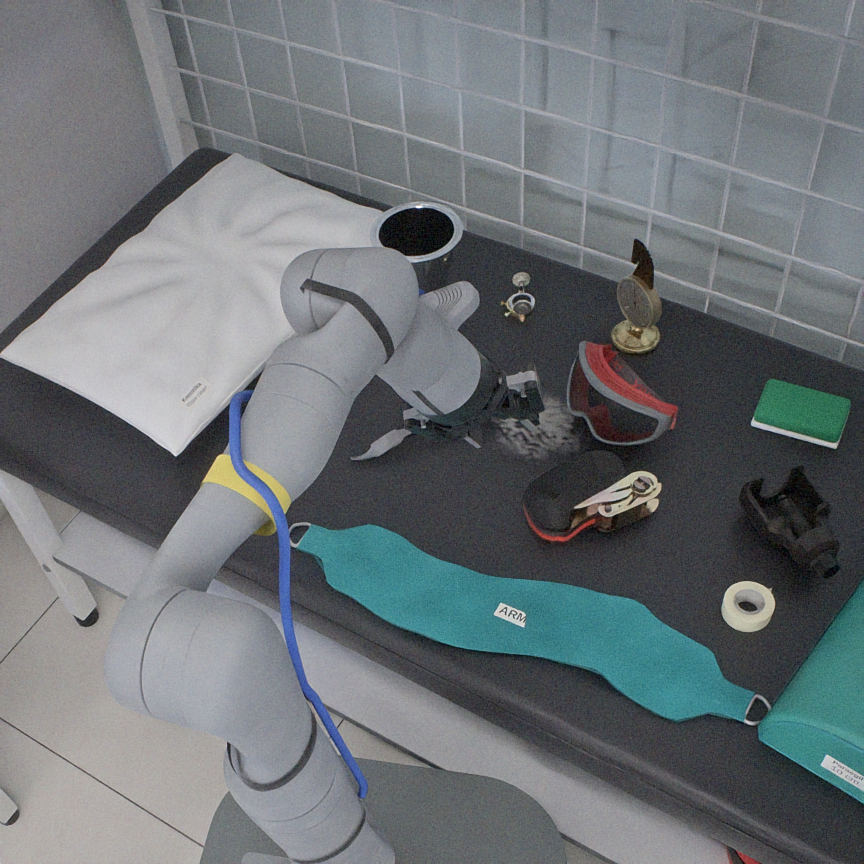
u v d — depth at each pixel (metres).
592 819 1.527
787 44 1.286
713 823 1.175
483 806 1.464
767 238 1.516
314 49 1.615
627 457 1.386
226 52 1.812
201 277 1.502
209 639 0.722
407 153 1.688
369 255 0.822
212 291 1.480
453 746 1.604
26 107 1.804
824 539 1.224
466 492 1.386
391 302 0.824
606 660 1.228
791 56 1.295
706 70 1.372
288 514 1.400
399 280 0.824
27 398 1.556
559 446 1.406
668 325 1.483
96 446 1.496
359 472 1.420
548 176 1.648
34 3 1.720
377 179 1.759
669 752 1.187
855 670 1.107
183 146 1.941
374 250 0.826
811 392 1.367
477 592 1.304
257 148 1.860
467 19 1.510
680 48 1.369
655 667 1.232
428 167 1.768
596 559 1.317
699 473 1.362
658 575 1.298
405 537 1.363
